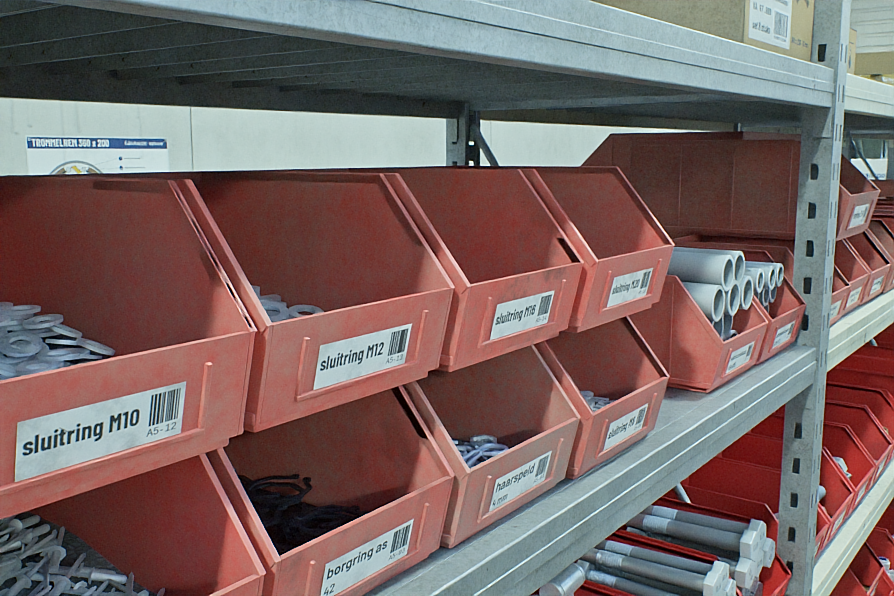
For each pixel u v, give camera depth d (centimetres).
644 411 77.7
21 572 47.9
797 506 123.0
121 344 47.3
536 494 66.1
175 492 46.0
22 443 33.2
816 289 117.8
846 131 357.2
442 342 54.9
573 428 67.7
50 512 54.3
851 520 155.9
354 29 42.8
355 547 49.4
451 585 54.0
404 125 345.3
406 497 52.3
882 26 1794.8
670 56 72.1
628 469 73.5
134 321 46.3
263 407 43.8
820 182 115.7
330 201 58.8
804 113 115.8
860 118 218.8
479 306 56.2
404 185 56.4
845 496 153.7
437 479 56.3
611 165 178.5
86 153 240.0
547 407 69.3
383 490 59.3
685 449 83.4
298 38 70.0
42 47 77.6
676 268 99.3
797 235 118.3
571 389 69.3
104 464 36.3
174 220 43.1
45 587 46.9
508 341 60.8
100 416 35.6
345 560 48.9
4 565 47.0
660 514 127.6
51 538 50.0
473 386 73.3
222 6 36.5
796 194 133.5
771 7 98.2
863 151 1195.1
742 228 138.9
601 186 81.5
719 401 93.0
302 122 302.3
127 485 48.7
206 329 42.7
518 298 59.9
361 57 76.6
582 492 68.3
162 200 43.5
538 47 56.2
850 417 182.3
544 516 63.8
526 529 61.6
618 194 80.6
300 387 45.2
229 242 65.4
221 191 65.2
